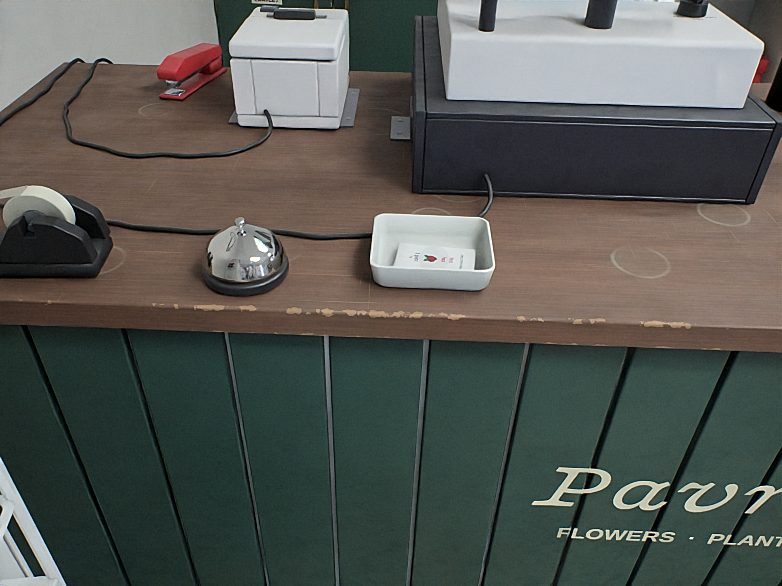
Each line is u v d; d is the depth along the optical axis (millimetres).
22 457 819
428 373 710
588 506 840
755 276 675
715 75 734
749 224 757
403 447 783
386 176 835
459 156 765
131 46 1456
